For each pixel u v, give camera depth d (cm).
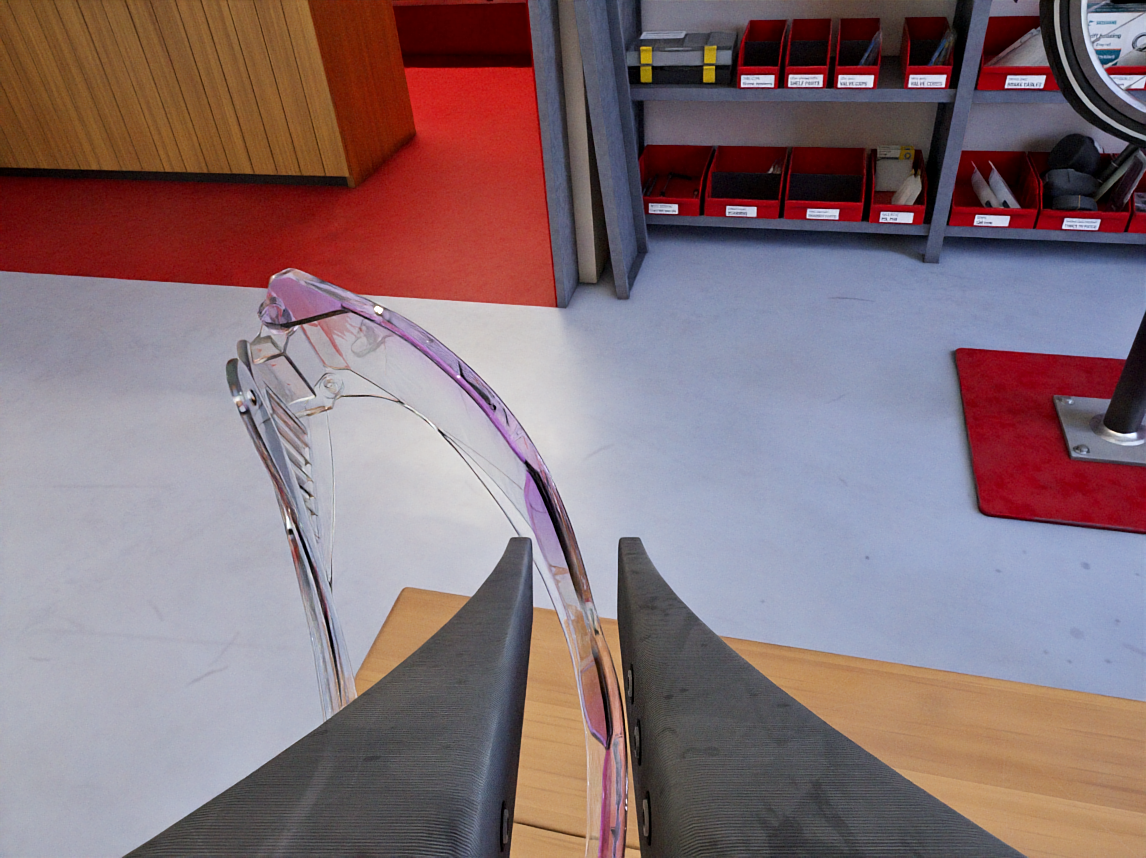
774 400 193.7
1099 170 235.1
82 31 302.1
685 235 263.7
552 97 203.1
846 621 143.6
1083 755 31.2
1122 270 227.7
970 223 229.8
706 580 153.1
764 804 6.9
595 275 242.3
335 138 302.8
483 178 313.4
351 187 315.9
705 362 207.9
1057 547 153.0
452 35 450.1
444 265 259.8
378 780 7.2
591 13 204.2
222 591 159.8
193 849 6.4
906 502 164.9
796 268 241.8
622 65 224.3
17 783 131.0
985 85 208.4
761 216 243.5
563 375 208.0
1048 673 132.8
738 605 148.1
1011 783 30.6
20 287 270.1
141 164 331.1
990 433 177.3
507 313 233.9
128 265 277.0
